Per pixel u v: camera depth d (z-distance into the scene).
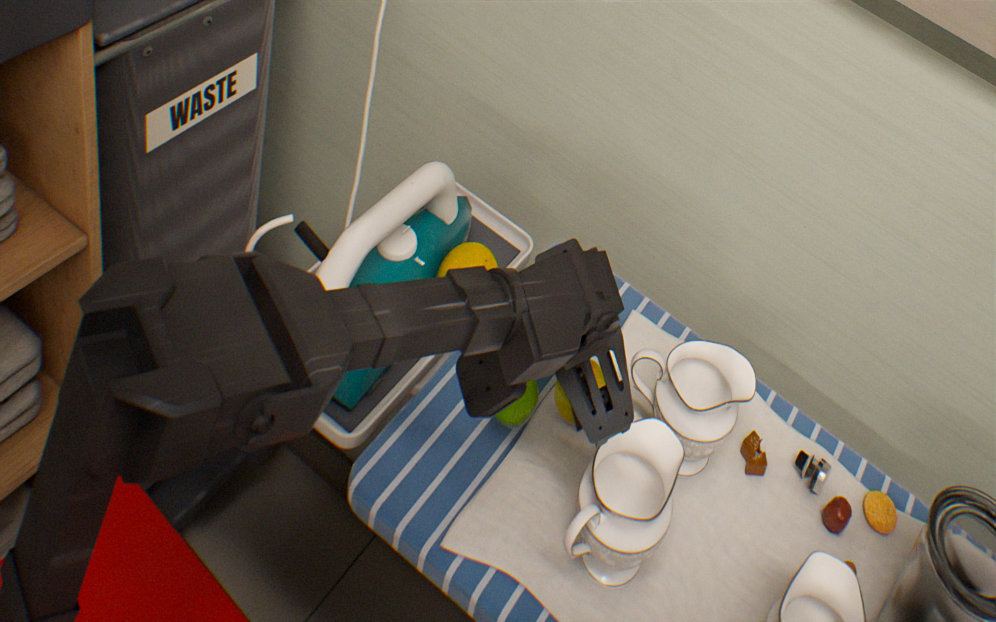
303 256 1.727
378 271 1.059
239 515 1.809
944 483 1.255
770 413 1.147
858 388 1.271
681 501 1.035
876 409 1.268
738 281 1.308
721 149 1.255
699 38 1.218
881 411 1.266
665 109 1.276
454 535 0.942
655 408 1.033
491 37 1.374
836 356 1.272
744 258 1.291
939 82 1.092
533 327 0.724
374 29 1.475
